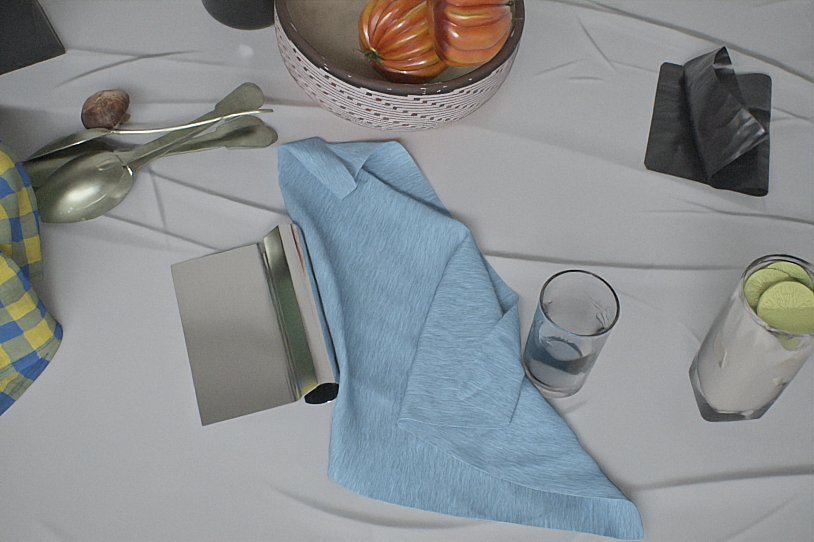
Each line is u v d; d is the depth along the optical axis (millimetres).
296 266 974
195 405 934
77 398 929
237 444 920
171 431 921
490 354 961
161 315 976
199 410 931
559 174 1097
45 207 1007
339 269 1012
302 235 1002
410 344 981
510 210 1069
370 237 1034
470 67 1133
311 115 1108
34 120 1074
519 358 960
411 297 1006
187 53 1135
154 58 1126
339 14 1155
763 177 1096
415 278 1017
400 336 984
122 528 866
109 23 1147
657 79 1175
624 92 1161
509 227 1059
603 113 1144
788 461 958
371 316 992
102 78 1108
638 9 1226
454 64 1024
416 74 1082
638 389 981
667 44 1202
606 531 907
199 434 922
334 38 1143
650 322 1018
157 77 1115
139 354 955
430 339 973
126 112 1089
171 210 1034
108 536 861
